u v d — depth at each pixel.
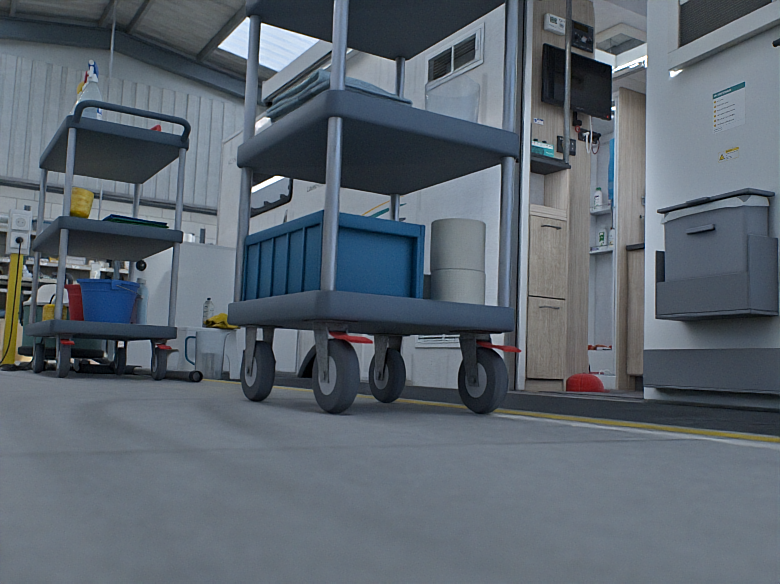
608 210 5.735
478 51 3.540
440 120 1.372
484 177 3.436
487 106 3.460
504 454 0.738
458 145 1.410
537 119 3.591
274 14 1.651
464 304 1.376
